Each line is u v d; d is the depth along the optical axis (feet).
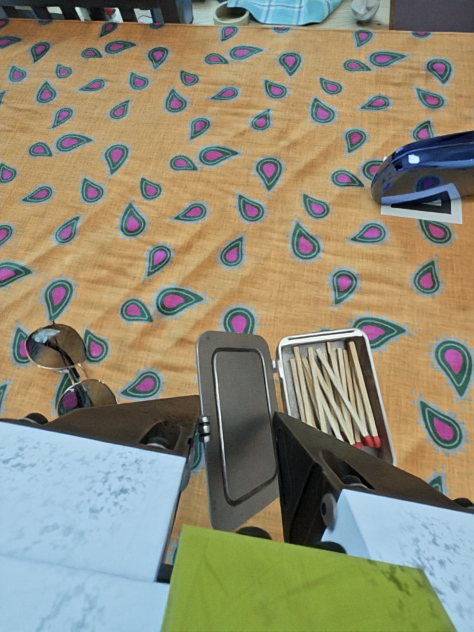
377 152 1.103
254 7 1.953
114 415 0.233
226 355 0.357
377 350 0.859
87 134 1.243
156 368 0.886
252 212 1.052
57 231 1.083
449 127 1.120
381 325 0.883
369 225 1.001
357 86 1.227
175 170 1.142
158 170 1.148
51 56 1.442
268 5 1.988
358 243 0.981
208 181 1.113
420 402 0.804
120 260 1.023
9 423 0.177
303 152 1.128
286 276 0.958
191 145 1.181
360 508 0.164
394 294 0.912
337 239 0.991
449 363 0.833
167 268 0.999
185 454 0.187
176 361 0.889
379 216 1.010
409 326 0.876
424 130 1.123
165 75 1.336
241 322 0.916
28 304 0.989
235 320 0.920
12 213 1.127
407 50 1.280
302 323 0.902
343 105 1.196
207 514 0.750
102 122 1.261
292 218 1.031
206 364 0.326
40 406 0.872
